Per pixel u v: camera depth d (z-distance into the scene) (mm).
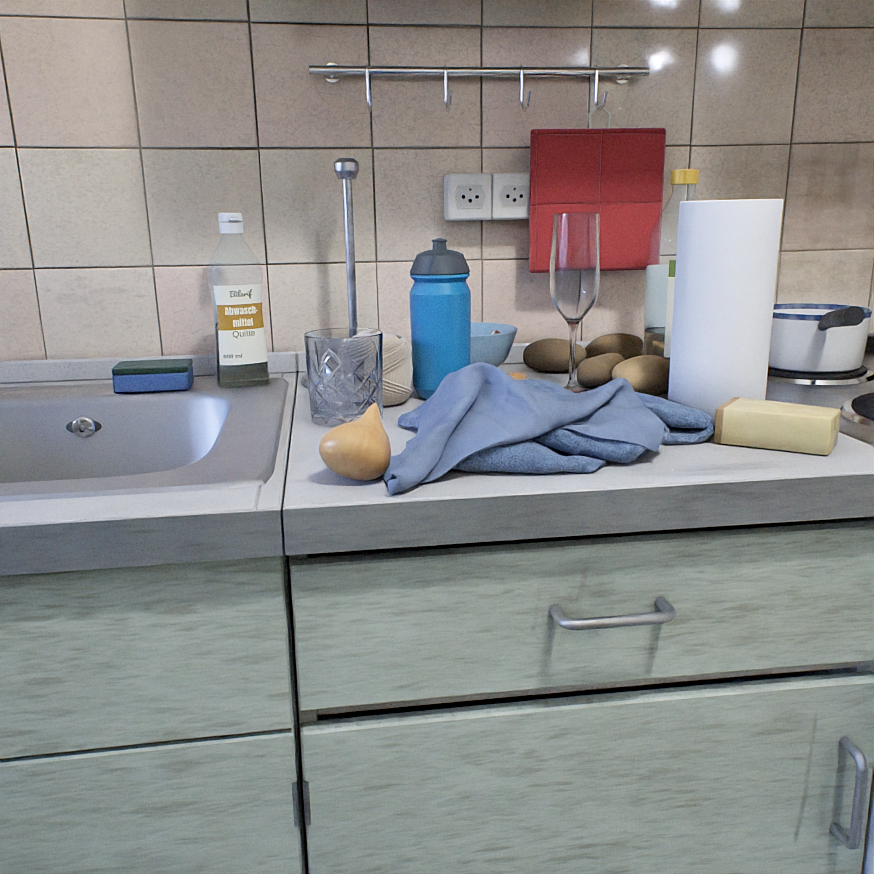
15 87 1088
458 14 1139
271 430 886
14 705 689
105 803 723
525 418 730
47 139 1108
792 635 778
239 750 728
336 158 1163
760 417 790
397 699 737
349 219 1089
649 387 987
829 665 816
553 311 1260
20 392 1110
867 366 1198
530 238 1173
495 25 1150
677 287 892
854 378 1090
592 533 702
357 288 1211
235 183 1153
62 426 1090
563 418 745
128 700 702
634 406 806
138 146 1125
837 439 802
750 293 850
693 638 764
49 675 687
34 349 1171
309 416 956
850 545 762
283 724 728
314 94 1138
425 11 1132
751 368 872
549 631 742
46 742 701
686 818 813
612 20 1169
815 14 1205
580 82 1183
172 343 1194
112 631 685
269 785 741
